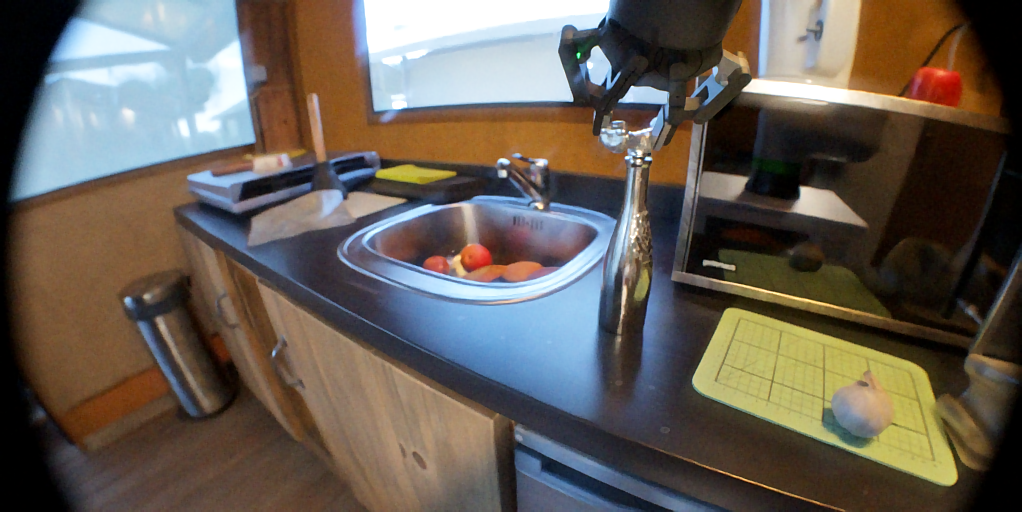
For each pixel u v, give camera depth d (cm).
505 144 102.5
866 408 21.0
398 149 128.1
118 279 110.6
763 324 37.9
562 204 84.2
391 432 50.5
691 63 20.9
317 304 48.3
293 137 143.4
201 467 107.7
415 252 81.1
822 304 36.9
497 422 34.8
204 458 111.6
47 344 89.1
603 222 72.4
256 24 114.8
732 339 35.8
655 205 75.8
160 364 113.4
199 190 98.4
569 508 37.5
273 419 134.2
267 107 129.8
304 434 113.4
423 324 40.5
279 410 106.9
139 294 102.1
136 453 106.9
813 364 30.9
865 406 21.1
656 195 74.9
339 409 61.5
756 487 20.9
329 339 49.5
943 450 19.3
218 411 131.9
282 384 102.2
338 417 64.3
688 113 25.6
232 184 78.6
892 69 48.1
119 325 113.3
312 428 113.1
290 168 92.9
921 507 16.2
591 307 43.4
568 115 89.2
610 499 33.6
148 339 107.9
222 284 85.6
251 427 128.9
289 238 68.7
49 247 87.1
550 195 89.2
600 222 72.4
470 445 38.2
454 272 86.1
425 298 45.9
